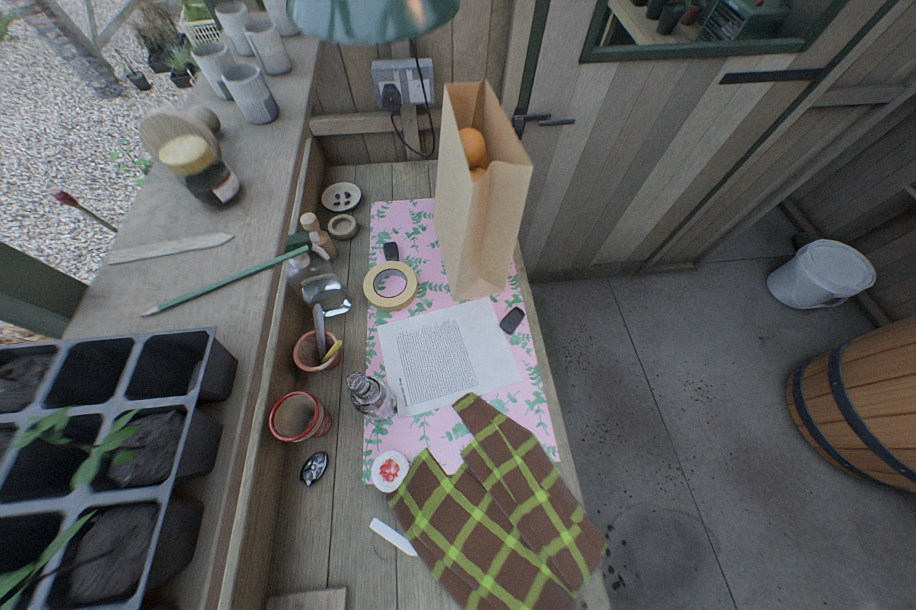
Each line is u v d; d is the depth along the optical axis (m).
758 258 1.923
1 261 0.266
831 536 1.265
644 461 1.387
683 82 0.881
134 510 0.201
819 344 1.654
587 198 1.246
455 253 0.646
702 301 1.771
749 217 1.490
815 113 1.051
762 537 1.261
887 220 1.624
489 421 0.611
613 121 0.964
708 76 0.874
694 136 1.042
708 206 1.366
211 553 0.226
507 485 0.558
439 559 0.523
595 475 1.359
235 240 0.360
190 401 0.227
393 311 0.748
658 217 1.396
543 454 0.595
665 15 1.568
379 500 0.570
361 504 0.567
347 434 0.622
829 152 1.174
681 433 1.442
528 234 1.405
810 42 0.819
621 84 0.868
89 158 2.290
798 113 1.007
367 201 0.920
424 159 1.048
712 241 1.673
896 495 1.334
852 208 1.776
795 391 1.468
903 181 1.576
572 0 0.696
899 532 1.273
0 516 0.195
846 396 1.237
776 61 0.858
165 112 0.348
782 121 1.027
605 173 1.142
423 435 0.620
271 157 0.427
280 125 0.460
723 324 1.704
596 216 1.346
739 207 1.446
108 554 0.187
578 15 0.721
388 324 0.732
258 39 0.477
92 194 2.128
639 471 1.368
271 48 0.491
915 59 0.926
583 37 0.760
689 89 0.901
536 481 0.568
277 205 0.386
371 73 0.808
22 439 0.167
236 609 0.438
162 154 0.328
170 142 0.337
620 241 1.528
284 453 0.599
